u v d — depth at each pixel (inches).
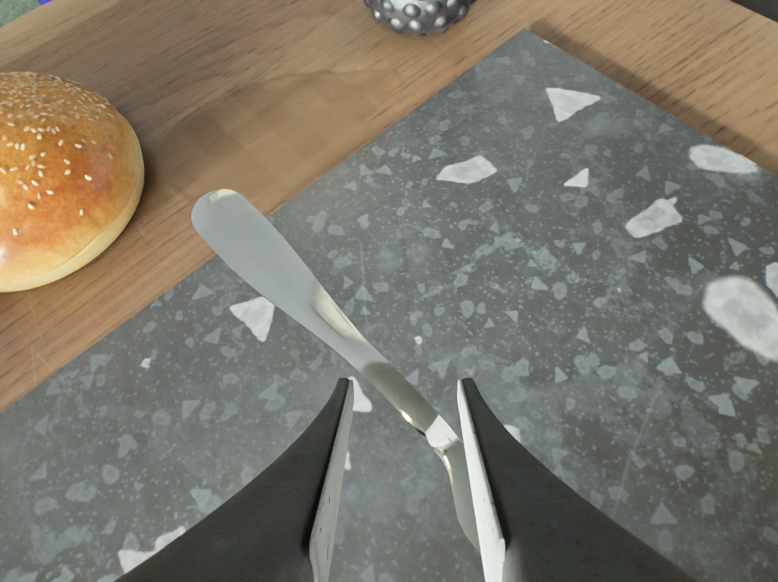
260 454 8.12
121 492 8.00
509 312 8.90
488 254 9.43
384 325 8.95
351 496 7.76
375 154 10.64
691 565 7.09
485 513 4.24
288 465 4.53
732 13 11.94
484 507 4.29
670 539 7.24
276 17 12.94
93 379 8.86
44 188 8.96
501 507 4.08
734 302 8.71
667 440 7.82
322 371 8.65
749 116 10.58
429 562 7.31
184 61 12.44
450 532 7.46
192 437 8.31
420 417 5.92
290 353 8.83
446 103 11.13
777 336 8.41
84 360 9.03
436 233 9.70
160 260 9.98
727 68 11.20
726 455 7.67
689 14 12.02
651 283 8.97
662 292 8.88
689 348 8.42
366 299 9.19
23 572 7.60
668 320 8.65
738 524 7.27
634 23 12.00
